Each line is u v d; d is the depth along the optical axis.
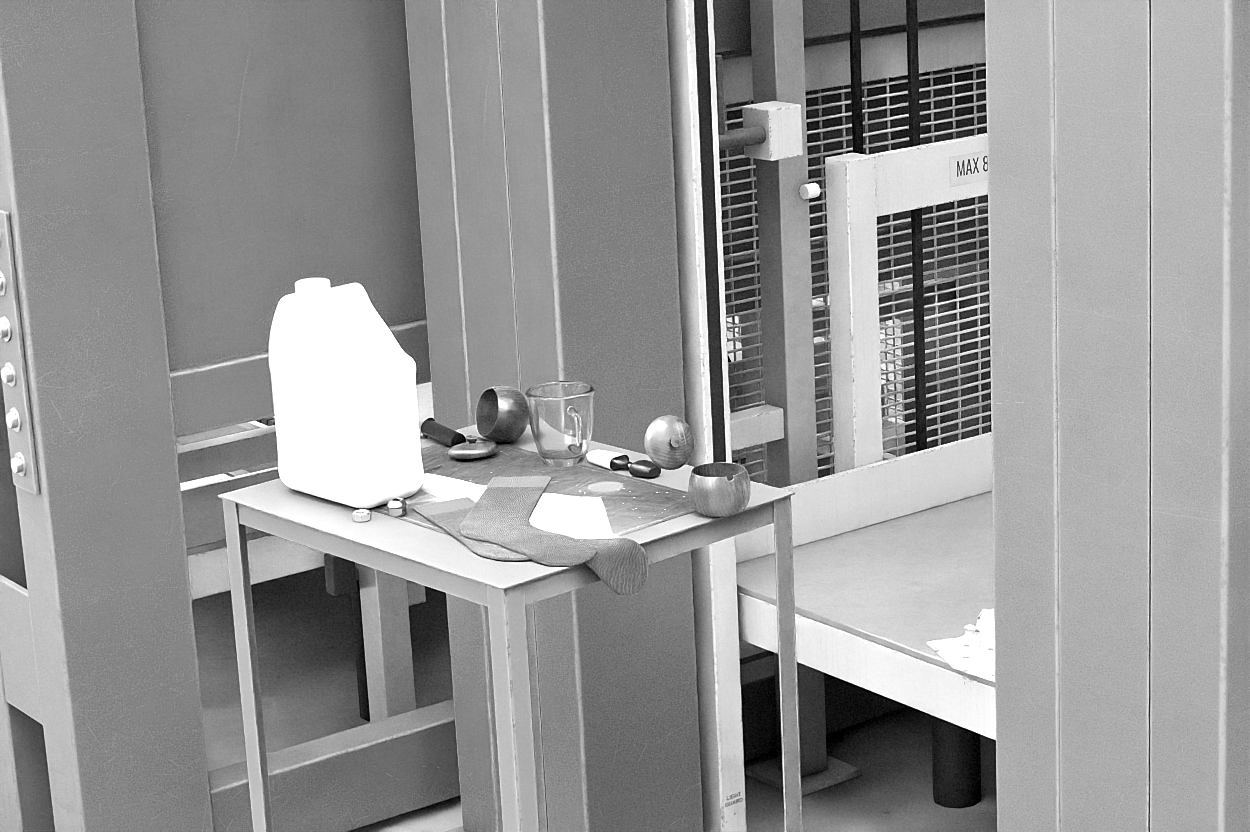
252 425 4.856
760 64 4.241
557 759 4.079
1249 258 2.819
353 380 3.281
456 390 4.109
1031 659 3.167
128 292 3.961
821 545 4.313
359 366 3.307
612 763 4.054
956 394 5.274
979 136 4.407
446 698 4.999
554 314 3.849
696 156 3.933
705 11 3.892
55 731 4.089
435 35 3.962
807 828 4.353
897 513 4.429
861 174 4.264
